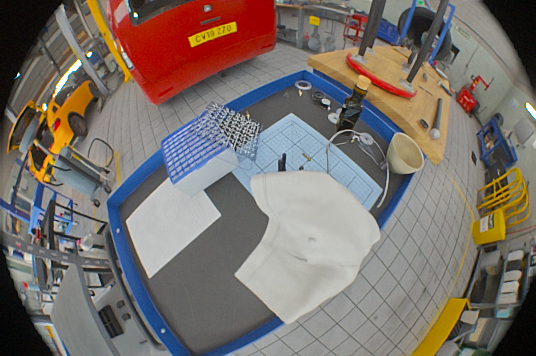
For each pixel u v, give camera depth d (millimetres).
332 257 199
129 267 229
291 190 236
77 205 1176
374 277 917
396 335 646
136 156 1445
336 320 810
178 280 245
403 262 929
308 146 352
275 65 2024
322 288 203
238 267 259
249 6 960
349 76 420
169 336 177
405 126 355
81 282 166
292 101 421
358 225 203
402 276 882
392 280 883
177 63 1084
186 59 1111
